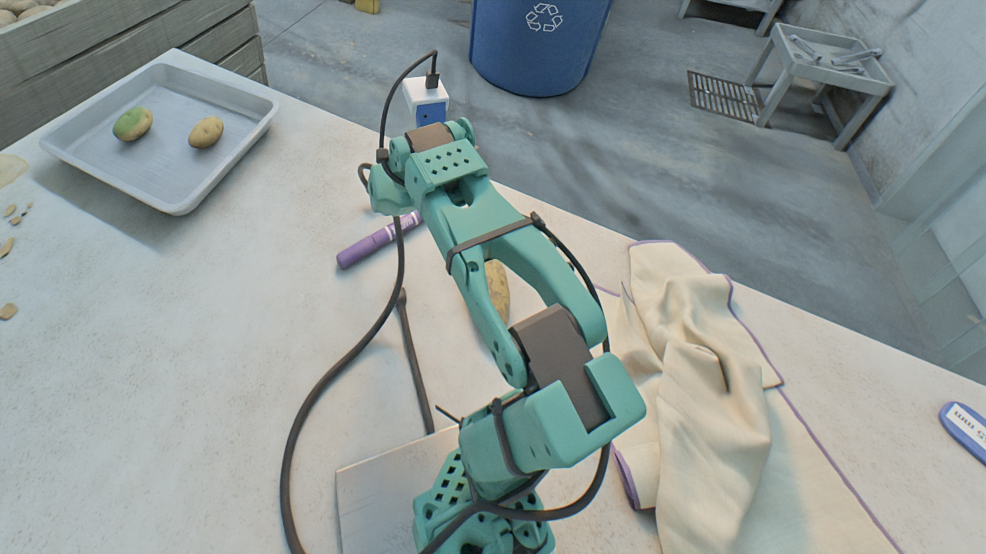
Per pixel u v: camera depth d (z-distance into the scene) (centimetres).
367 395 39.1
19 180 58.2
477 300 22.9
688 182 161.5
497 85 205.1
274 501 33.5
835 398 39.3
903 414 38.4
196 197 52.2
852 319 122.4
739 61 227.1
